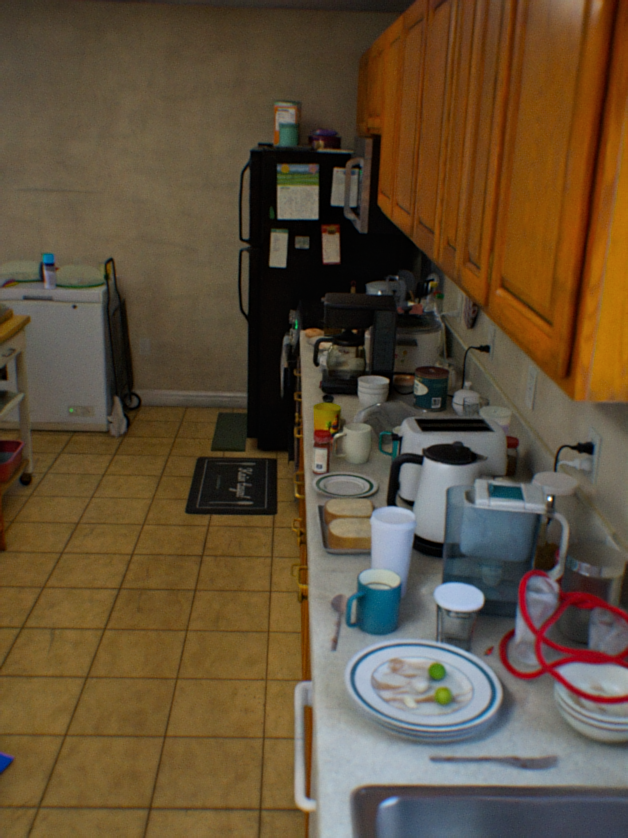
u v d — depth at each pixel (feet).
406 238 17.612
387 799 4.117
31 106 17.511
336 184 15.373
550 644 4.931
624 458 6.062
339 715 4.704
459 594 5.258
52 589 11.791
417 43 9.045
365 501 7.059
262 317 16.084
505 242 5.160
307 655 7.734
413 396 10.330
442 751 4.461
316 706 4.774
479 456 6.546
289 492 15.164
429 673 4.889
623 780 4.306
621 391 4.057
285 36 17.222
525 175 4.756
